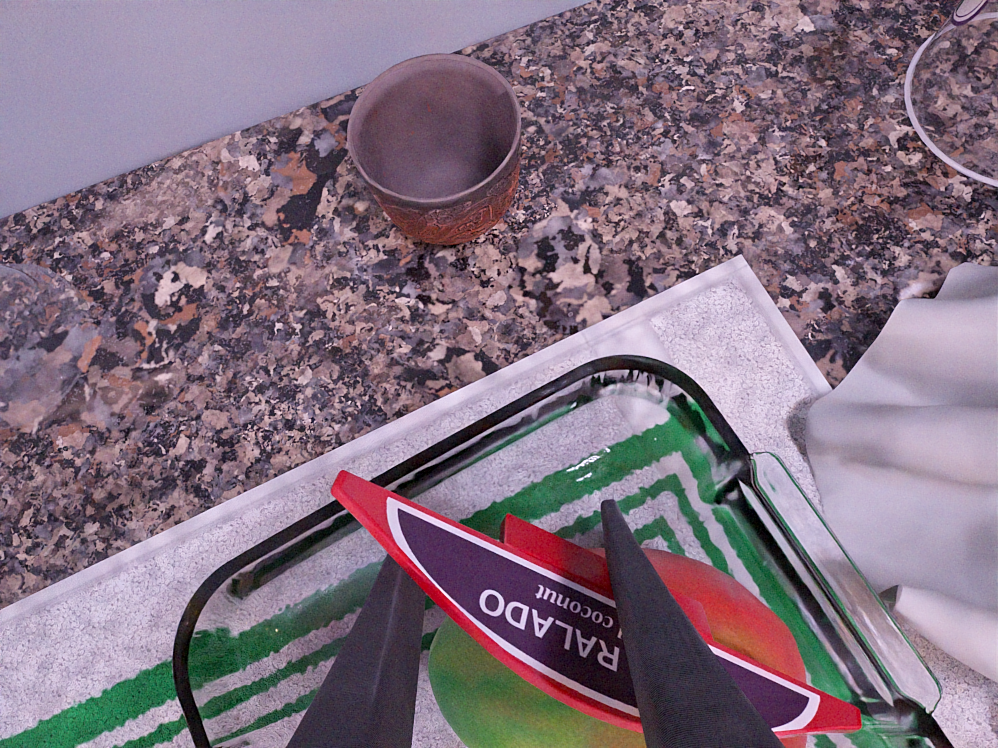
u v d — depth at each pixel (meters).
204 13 0.361
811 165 0.387
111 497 0.368
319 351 0.381
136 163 0.429
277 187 0.415
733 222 0.381
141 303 0.400
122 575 0.351
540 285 0.381
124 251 0.411
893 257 0.367
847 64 0.404
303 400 0.374
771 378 0.350
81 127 0.395
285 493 0.356
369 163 0.355
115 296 0.403
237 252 0.404
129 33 0.357
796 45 0.411
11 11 0.328
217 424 0.374
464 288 0.385
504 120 0.355
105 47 0.359
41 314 0.404
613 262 0.381
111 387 0.386
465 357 0.373
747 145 0.394
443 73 0.353
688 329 0.362
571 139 0.406
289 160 0.419
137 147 0.419
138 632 0.342
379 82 0.346
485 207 0.340
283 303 0.392
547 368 0.362
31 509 0.370
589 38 0.426
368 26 0.400
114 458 0.374
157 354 0.390
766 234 0.378
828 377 0.352
